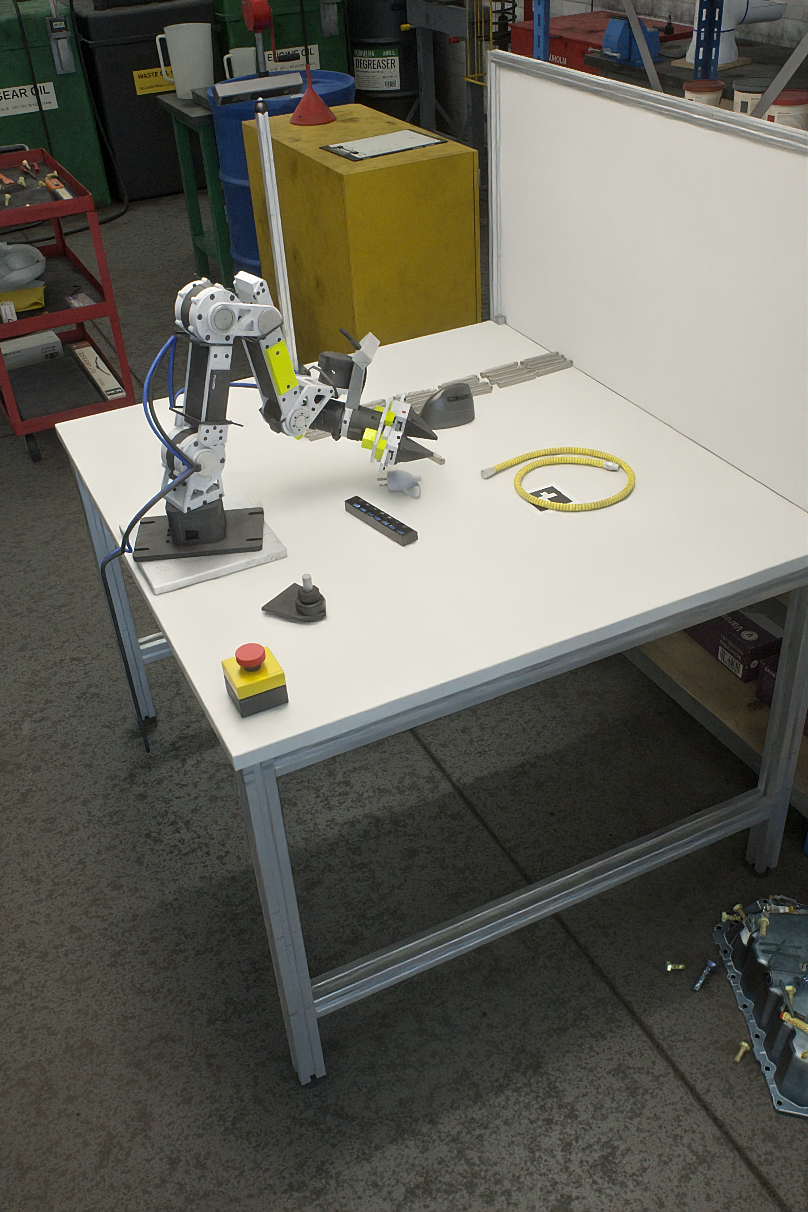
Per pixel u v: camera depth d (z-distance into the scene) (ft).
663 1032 6.554
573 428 7.163
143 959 7.174
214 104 14.074
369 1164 6.010
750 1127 6.063
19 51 19.419
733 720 8.021
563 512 6.330
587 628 5.438
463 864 7.673
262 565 6.051
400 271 11.848
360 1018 6.739
